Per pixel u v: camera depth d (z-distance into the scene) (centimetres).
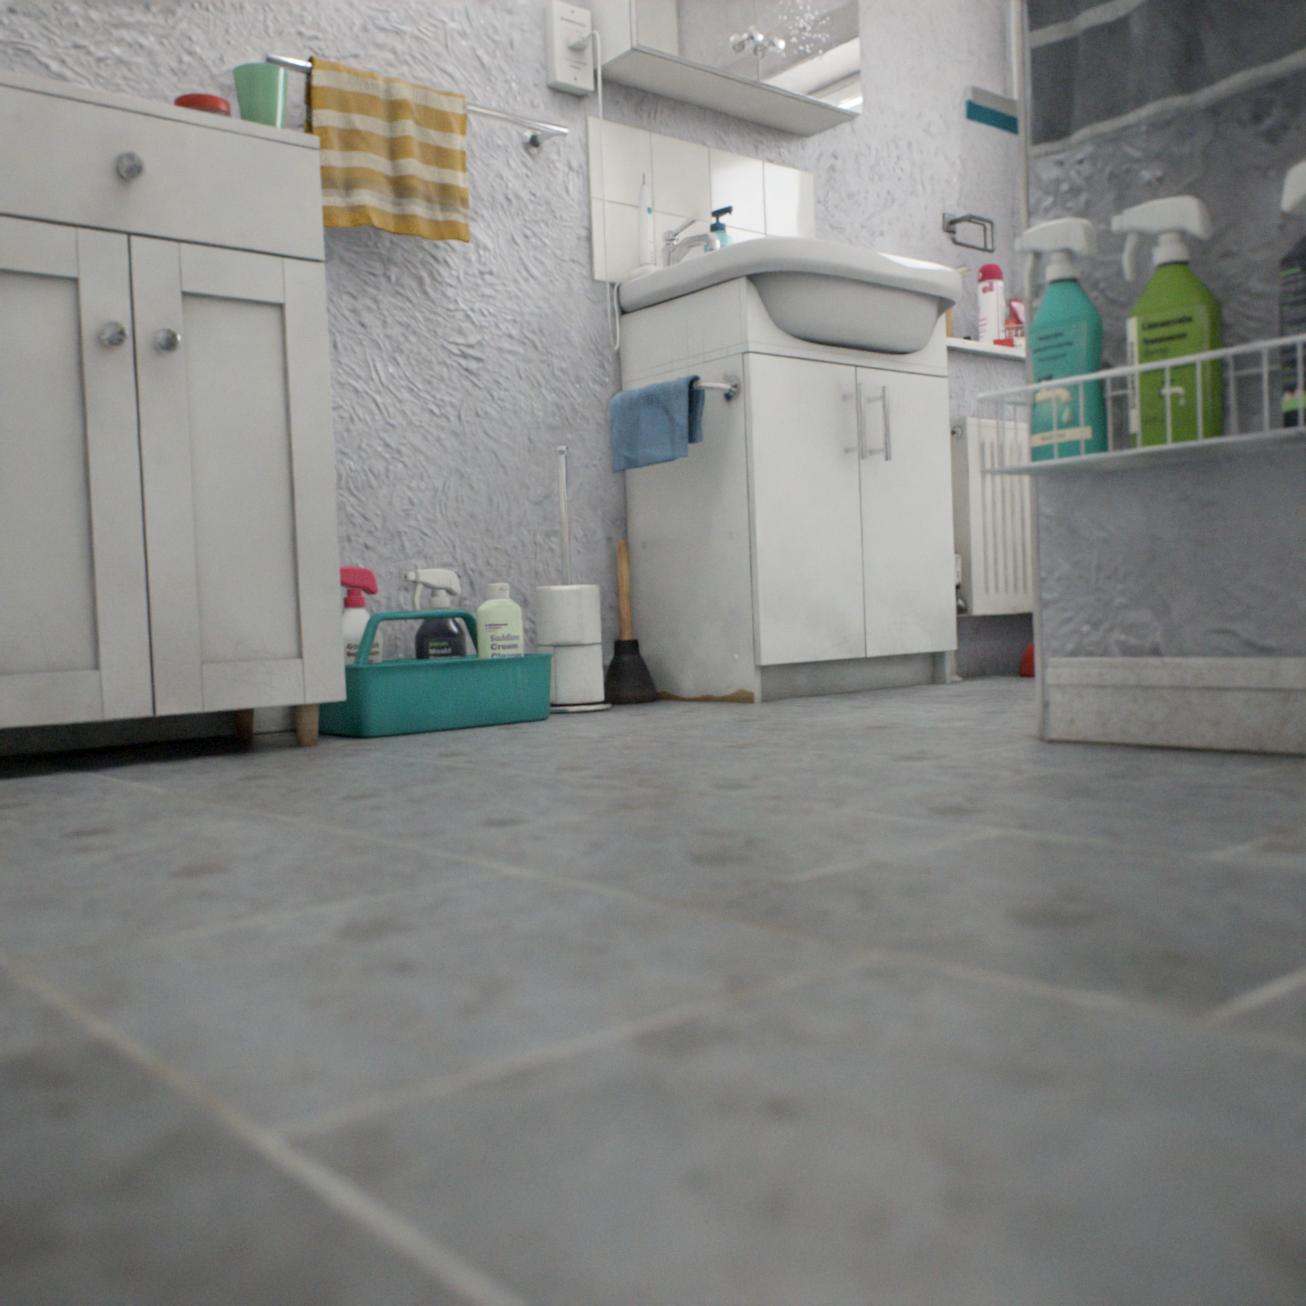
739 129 269.6
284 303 172.8
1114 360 140.3
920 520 251.2
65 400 156.1
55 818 118.6
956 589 262.8
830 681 242.3
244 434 170.0
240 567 169.7
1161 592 137.6
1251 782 110.5
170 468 163.2
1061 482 146.0
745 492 225.0
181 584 164.0
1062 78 133.3
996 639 284.2
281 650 173.2
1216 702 132.0
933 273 240.1
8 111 151.4
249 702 169.6
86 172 156.8
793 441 229.3
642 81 248.8
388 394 218.8
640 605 248.6
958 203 315.1
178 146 163.8
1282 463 127.2
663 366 239.8
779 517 227.1
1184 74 122.9
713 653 233.5
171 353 160.8
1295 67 114.9
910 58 304.0
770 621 225.7
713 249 243.1
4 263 151.1
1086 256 134.7
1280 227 126.2
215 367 167.6
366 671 186.6
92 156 157.3
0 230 150.9
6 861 96.8
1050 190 145.1
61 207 155.0
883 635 244.4
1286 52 115.6
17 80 152.1
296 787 134.2
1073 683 144.2
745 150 270.7
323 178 201.5
